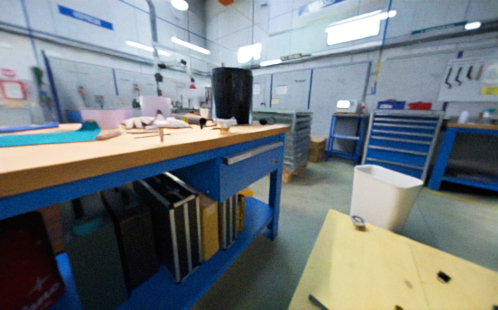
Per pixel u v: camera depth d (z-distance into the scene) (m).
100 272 0.512
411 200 1.110
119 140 0.450
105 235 0.507
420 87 2.411
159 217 0.655
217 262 0.752
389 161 2.234
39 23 4.942
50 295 0.560
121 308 0.570
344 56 5.388
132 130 0.633
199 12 8.929
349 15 5.131
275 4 6.590
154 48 4.629
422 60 2.356
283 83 3.786
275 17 6.676
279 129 0.930
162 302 0.592
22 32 4.703
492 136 2.080
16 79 4.774
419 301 0.702
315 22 5.773
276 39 6.803
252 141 0.748
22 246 0.490
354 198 1.361
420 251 0.959
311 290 0.730
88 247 0.478
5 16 4.485
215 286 0.843
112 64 6.442
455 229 1.332
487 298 0.723
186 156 0.478
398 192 1.057
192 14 8.709
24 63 4.840
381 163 2.300
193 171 0.720
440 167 1.957
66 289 0.622
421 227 1.341
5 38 4.536
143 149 0.370
